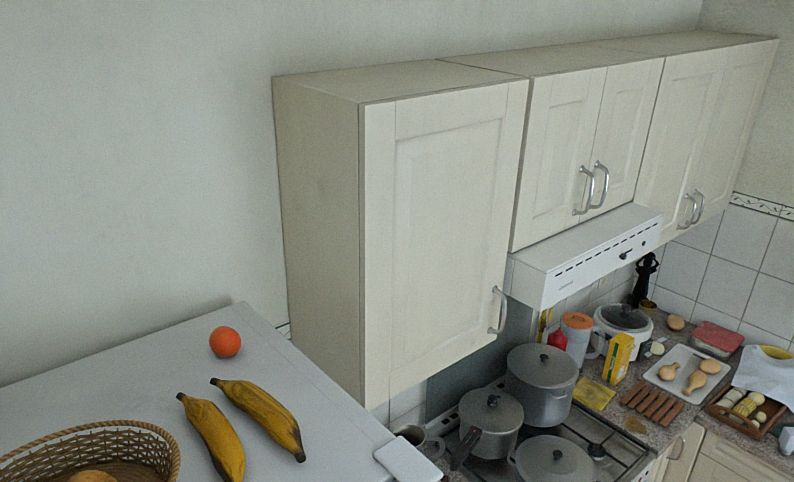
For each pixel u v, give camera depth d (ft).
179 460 2.599
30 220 3.245
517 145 4.250
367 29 4.271
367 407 4.208
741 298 8.257
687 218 7.153
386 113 3.303
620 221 5.437
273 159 4.146
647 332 7.765
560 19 5.740
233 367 3.543
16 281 3.313
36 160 3.157
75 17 3.034
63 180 3.283
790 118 7.186
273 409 3.014
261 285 4.488
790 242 7.567
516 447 6.629
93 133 3.296
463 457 5.806
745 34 7.260
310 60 4.051
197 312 4.193
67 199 3.333
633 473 6.299
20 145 3.081
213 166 3.859
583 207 5.270
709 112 6.394
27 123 3.065
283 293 4.665
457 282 4.390
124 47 3.240
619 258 5.341
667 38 6.617
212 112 3.717
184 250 3.943
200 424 2.950
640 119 5.377
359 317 3.888
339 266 3.891
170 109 3.534
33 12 2.908
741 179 7.823
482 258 4.530
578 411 7.192
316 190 3.842
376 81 3.800
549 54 5.171
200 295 4.157
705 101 6.258
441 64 4.509
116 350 3.668
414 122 3.476
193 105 3.619
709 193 7.360
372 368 4.079
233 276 4.286
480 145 3.973
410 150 3.560
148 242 3.752
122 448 2.822
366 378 4.076
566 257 4.736
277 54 3.869
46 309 3.481
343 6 4.067
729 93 6.604
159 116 3.506
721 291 8.451
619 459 6.504
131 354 3.635
